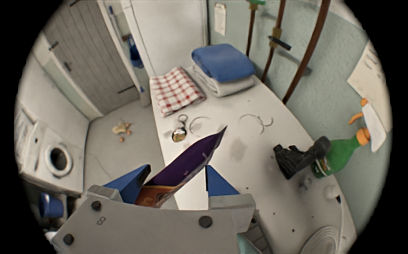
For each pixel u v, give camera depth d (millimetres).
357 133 126
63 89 996
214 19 699
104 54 1035
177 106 383
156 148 1302
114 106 1659
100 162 1234
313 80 306
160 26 685
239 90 414
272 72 483
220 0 523
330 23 152
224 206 62
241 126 348
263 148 307
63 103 1027
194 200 254
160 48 825
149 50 801
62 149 880
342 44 154
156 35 729
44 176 529
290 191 240
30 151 427
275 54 418
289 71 393
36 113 560
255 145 314
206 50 399
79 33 681
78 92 1158
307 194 227
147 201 101
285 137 318
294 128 331
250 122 353
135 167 1194
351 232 119
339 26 132
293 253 155
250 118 361
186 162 118
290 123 341
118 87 1462
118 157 1264
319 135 350
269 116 361
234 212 62
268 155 296
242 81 400
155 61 896
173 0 559
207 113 381
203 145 124
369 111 94
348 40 130
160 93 413
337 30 145
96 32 794
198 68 449
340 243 113
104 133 1469
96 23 720
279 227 199
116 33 930
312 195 222
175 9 618
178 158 121
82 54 874
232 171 284
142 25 626
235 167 288
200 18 731
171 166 117
